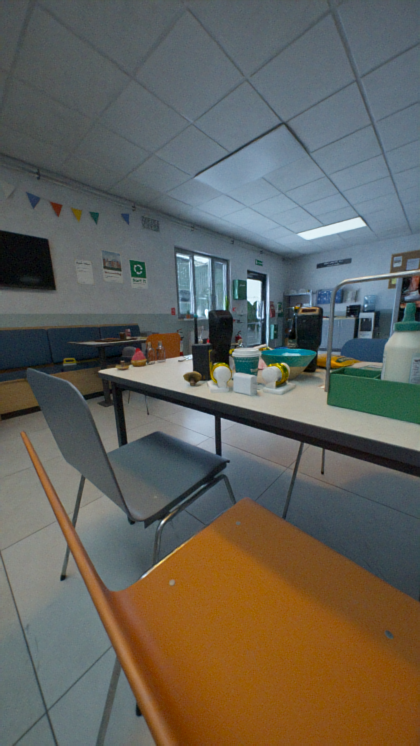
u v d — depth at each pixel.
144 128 2.281
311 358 0.714
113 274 3.560
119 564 0.964
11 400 2.506
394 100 2.070
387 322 6.138
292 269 7.468
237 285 5.513
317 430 0.431
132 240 3.713
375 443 0.375
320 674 0.339
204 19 1.471
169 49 1.627
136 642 0.352
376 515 1.160
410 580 0.871
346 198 3.775
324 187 3.420
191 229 4.518
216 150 2.607
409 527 1.088
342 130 2.385
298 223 4.690
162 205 3.790
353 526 1.103
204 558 0.508
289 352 0.842
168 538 1.073
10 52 1.614
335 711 0.306
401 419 0.438
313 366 0.835
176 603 0.429
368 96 2.024
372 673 0.336
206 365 0.757
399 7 1.445
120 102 2.005
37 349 2.931
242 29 1.529
